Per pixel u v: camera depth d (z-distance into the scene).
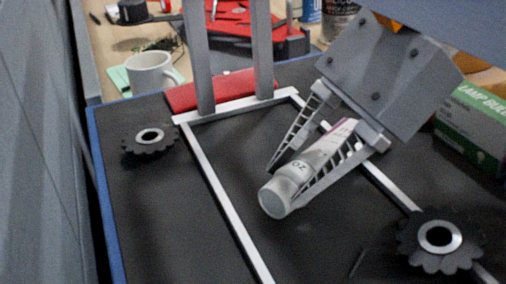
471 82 0.459
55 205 0.318
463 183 0.415
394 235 0.368
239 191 0.433
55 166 0.365
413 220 0.351
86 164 0.632
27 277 0.202
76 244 0.360
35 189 0.269
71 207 0.389
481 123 0.413
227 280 0.344
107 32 1.218
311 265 0.350
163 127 0.510
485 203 0.390
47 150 0.348
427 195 0.406
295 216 0.398
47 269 0.243
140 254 0.374
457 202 0.395
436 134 0.482
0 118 0.232
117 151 0.510
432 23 0.125
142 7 1.062
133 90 0.776
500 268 0.330
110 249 0.386
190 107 0.569
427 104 0.331
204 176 0.458
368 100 0.330
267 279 0.330
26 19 0.423
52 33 0.653
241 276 0.346
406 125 0.336
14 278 0.183
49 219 0.285
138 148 0.477
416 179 0.426
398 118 0.328
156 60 0.814
